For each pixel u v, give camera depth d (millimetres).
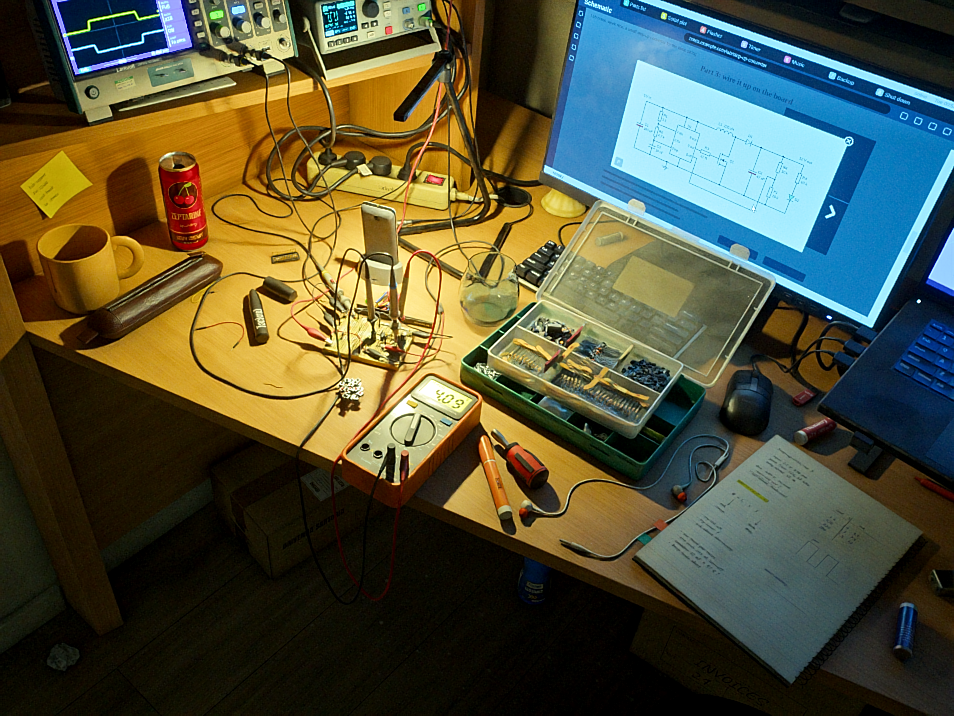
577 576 1014
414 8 1313
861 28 1437
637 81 1272
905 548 1046
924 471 1012
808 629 953
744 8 1488
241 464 1836
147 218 1418
